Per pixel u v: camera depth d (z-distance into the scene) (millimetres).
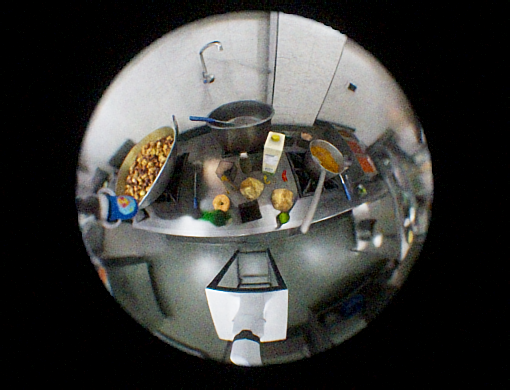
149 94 221
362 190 413
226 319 195
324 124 677
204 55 167
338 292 620
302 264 920
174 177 549
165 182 352
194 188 465
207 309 630
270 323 183
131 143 428
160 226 394
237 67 281
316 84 288
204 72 242
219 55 191
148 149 382
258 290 292
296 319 523
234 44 143
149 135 389
